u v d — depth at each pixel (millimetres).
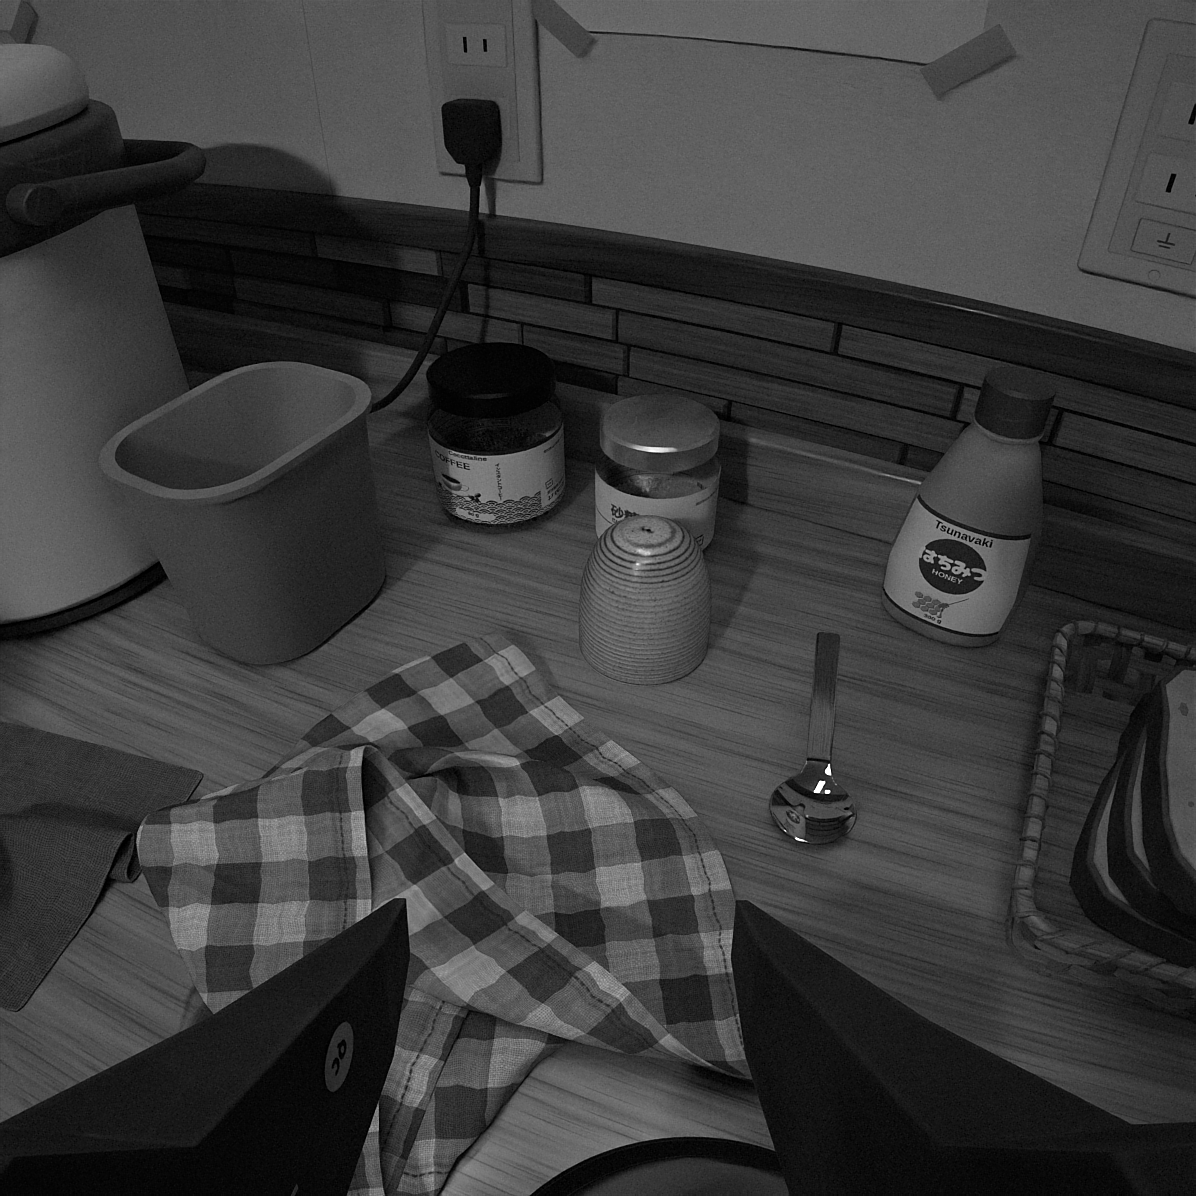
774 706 417
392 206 537
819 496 510
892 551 443
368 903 312
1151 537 439
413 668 419
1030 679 429
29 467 384
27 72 324
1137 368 400
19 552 405
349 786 319
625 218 487
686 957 317
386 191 543
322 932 300
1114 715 405
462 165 500
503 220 511
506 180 502
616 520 472
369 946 99
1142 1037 290
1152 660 395
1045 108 356
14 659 436
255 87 529
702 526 477
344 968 93
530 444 525
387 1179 255
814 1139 84
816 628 457
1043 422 367
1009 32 342
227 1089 67
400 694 405
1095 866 323
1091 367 411
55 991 302
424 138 506
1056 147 365
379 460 576
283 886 314
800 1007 89
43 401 374
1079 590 470
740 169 440
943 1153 60
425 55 468
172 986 307
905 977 313
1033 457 376
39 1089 274
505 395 453
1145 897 300
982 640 438
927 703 418
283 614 411
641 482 506
